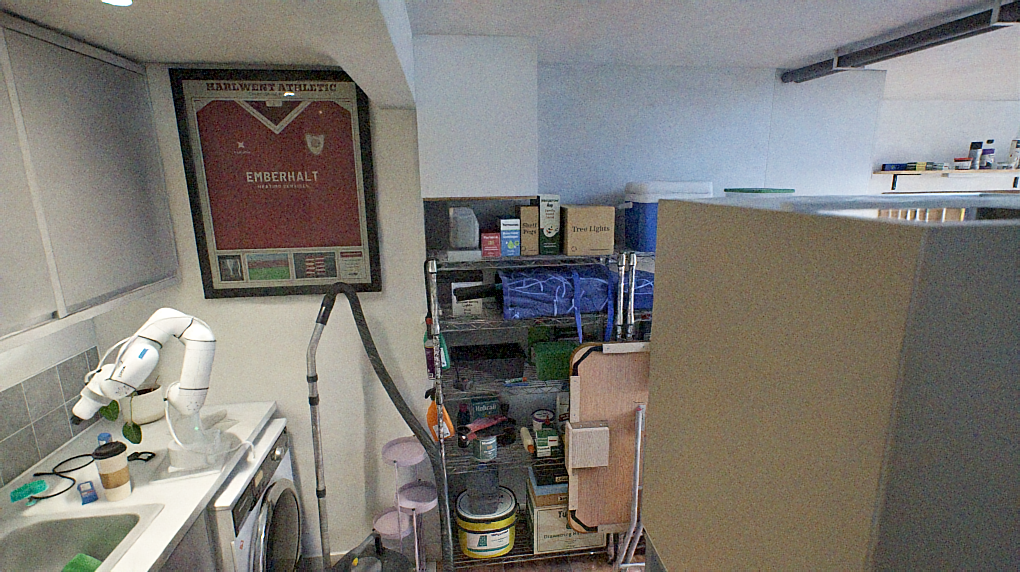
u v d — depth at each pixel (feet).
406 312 7.116
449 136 6.053
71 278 4.617
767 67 7.818
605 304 7.031
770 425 3.073
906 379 2.142
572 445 7.078
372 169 6.531
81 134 4.826
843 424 2.470
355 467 7.543
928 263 2.027
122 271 5.347
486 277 7.963
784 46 6.549
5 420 5.200
